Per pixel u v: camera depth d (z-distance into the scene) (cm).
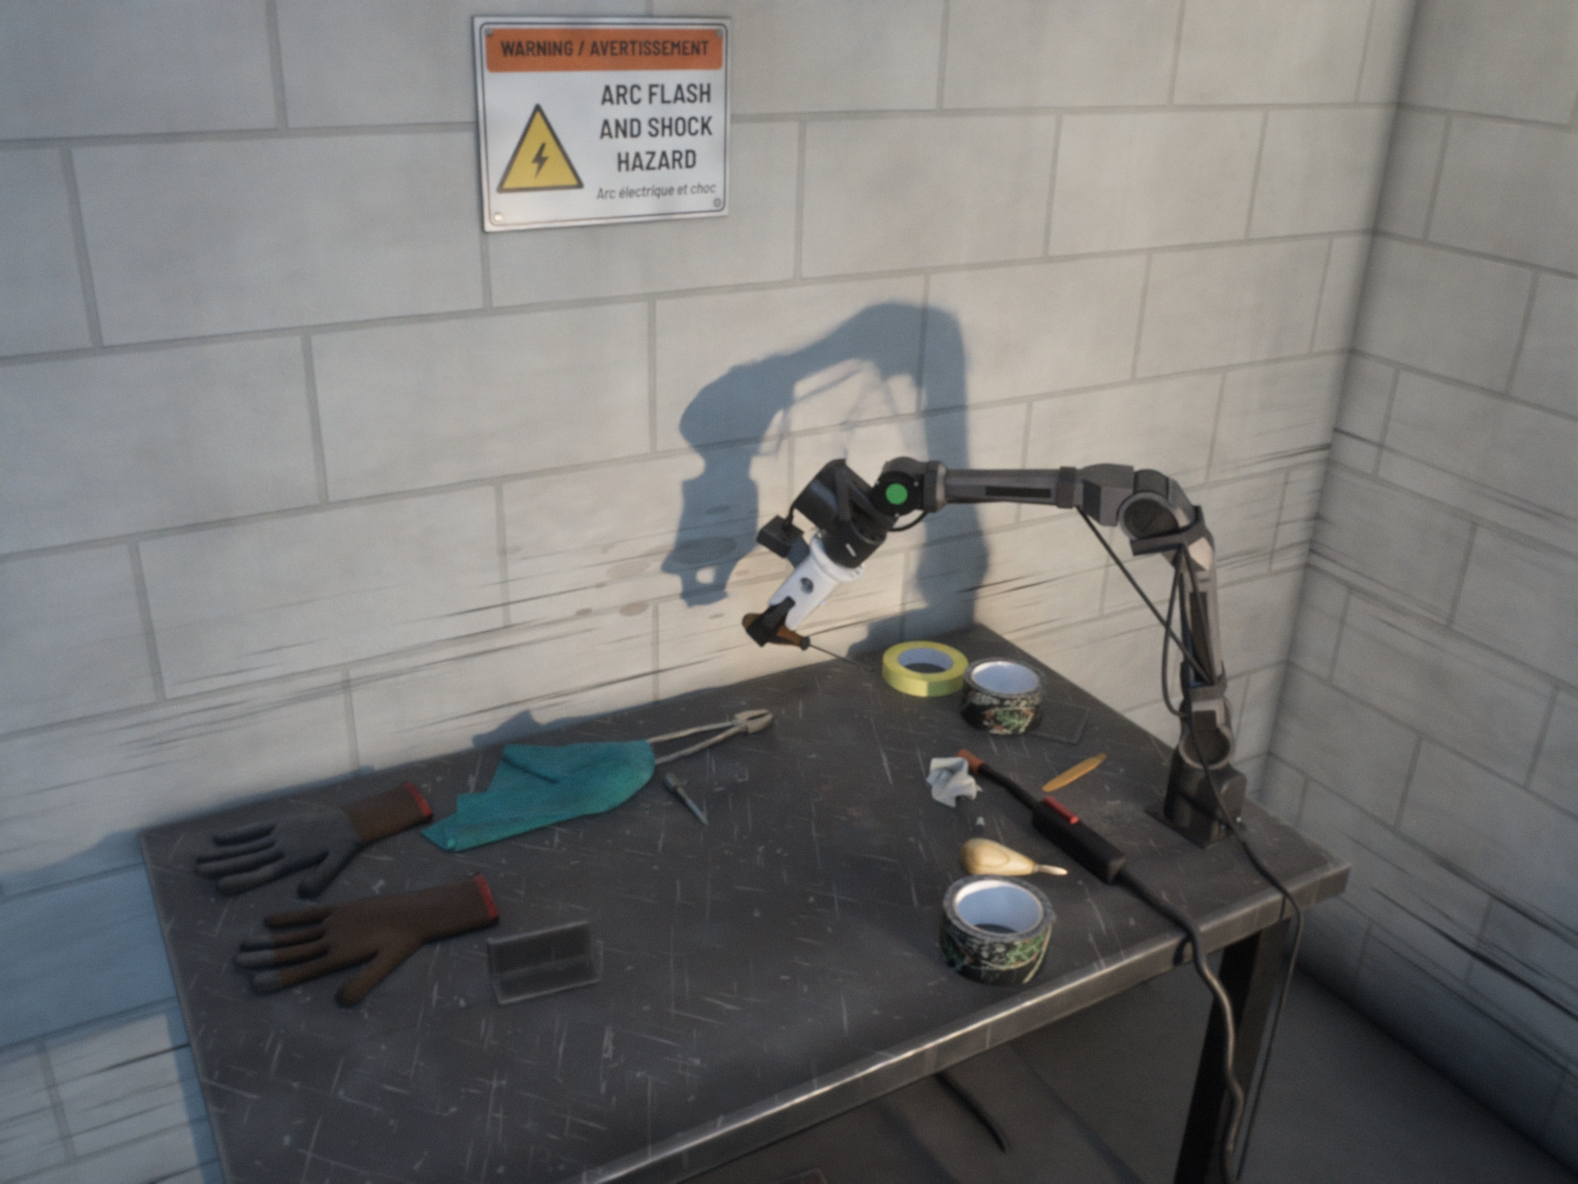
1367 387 229.4
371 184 140.5
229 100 130.7
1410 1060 244.6
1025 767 172.5
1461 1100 235.8
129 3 123.3
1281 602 248.3
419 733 167.7
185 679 150.0
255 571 149.6
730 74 155.5
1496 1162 223.2
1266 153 203.9
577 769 165.7
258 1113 116.8
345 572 155.0
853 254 173.6
